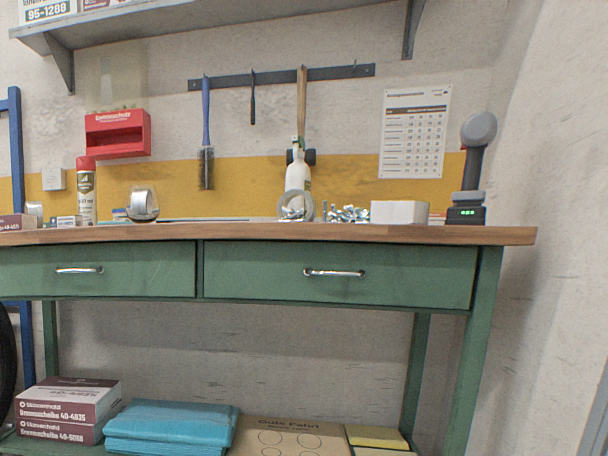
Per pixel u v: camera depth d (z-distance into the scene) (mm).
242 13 1377
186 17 1411
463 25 1247
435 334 1526
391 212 1017
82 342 2025
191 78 1563
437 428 1607
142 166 1722
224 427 1439
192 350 1868
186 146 1645
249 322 1757
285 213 1342
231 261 1183
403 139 1387
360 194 1487
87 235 1250
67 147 1798
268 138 1539
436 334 1525
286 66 1445
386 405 1657
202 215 1701
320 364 1705
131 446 1509
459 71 1281
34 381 2140
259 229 1094
